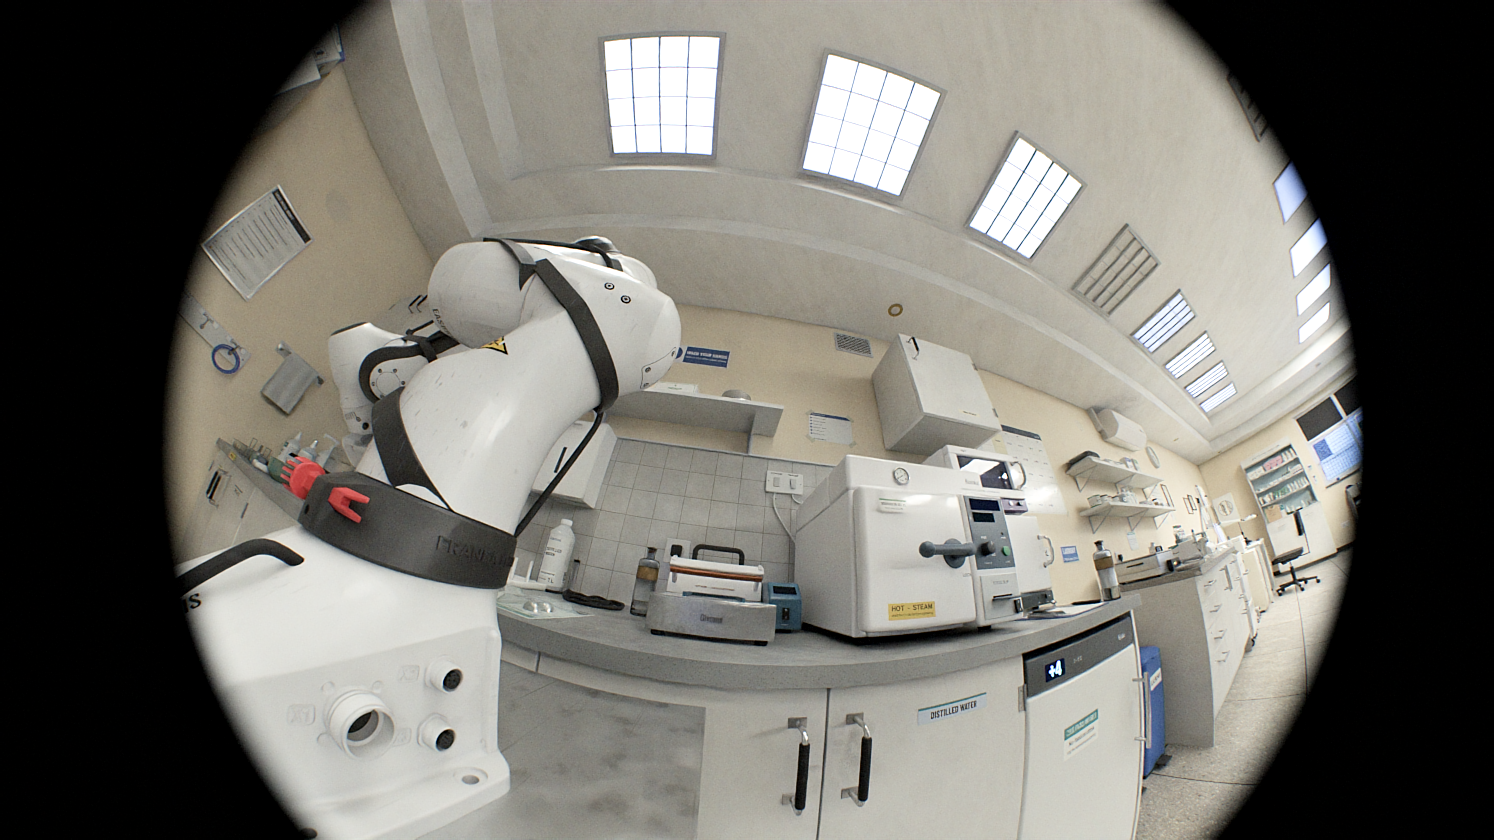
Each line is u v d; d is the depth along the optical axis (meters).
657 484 1.009
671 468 1.048
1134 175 0.594
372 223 0.613
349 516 0.056
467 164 0.792
